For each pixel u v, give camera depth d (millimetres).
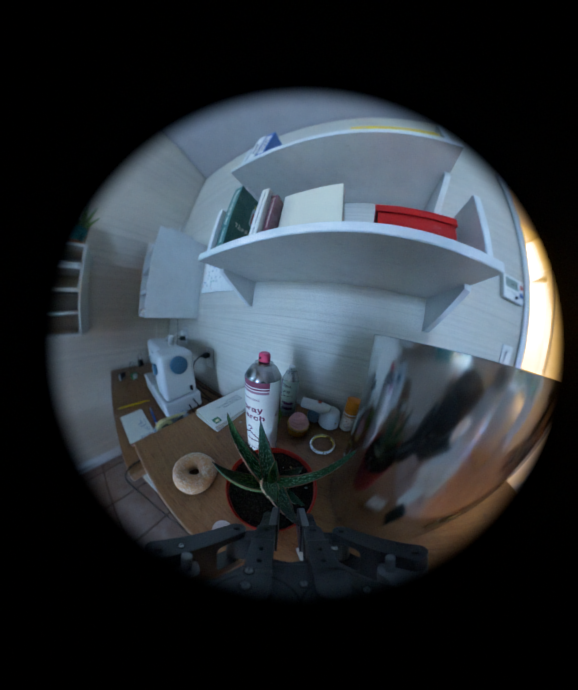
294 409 394
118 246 287
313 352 428
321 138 106
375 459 91
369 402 123
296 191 291
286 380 364
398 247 140
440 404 54
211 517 85
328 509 133
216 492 128
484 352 223
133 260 420
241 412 358
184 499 92
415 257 145
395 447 76
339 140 105
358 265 233
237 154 404
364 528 75
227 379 595
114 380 357
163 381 333
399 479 65
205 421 279
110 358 398
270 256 248
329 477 199
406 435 71
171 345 430
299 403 470
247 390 200
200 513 84
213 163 431
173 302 479
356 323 372
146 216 358
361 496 92
